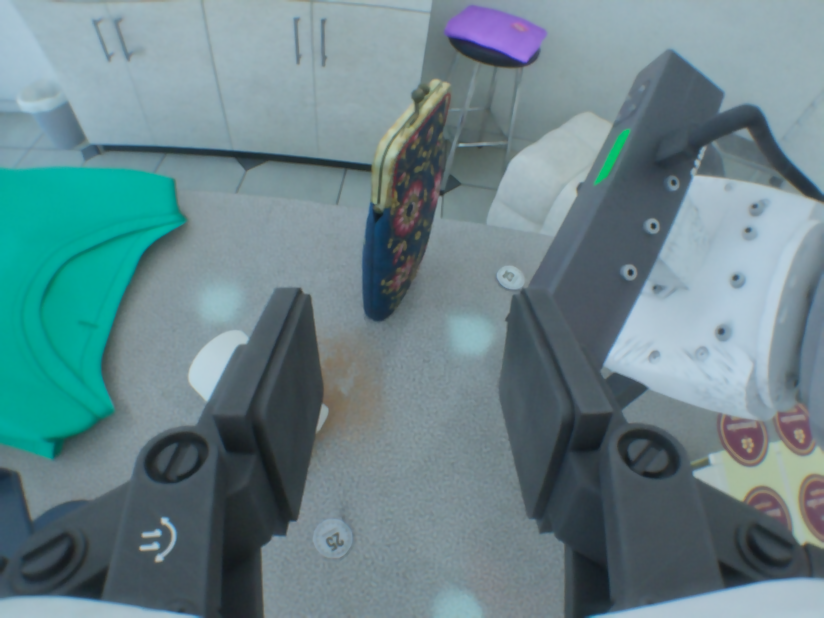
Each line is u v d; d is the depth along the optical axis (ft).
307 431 0.284
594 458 0.201
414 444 0.975
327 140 5.077
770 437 1.081
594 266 0.446
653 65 0.474
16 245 0.977
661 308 0.545
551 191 4.247
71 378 0.871
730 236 0.496
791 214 0.438
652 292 0.568
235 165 5.479
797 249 0.387
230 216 1.246
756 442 0.821
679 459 0.178
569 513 0.203
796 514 0.739
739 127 0.320
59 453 0.810
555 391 0.212
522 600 0.819
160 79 4.301
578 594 0.189
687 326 0.502
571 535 0.207
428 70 5.313
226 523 0.184
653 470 0.174
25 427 0.728
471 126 6.026
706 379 0.461
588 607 0.182
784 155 0.411
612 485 0.169
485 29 3.989
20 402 0.766
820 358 0.327
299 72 4.287
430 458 0.963
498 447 0.994
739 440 0.820
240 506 0.187
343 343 1.083
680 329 0.509
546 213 4.484
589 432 0.199
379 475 0.929
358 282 1.181
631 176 0.446
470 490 0.935
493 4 4.473
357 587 0.801
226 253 1.176
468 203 5.600
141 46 3.913
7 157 5.166
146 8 3.543
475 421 1.021
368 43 3.983
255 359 0.223
